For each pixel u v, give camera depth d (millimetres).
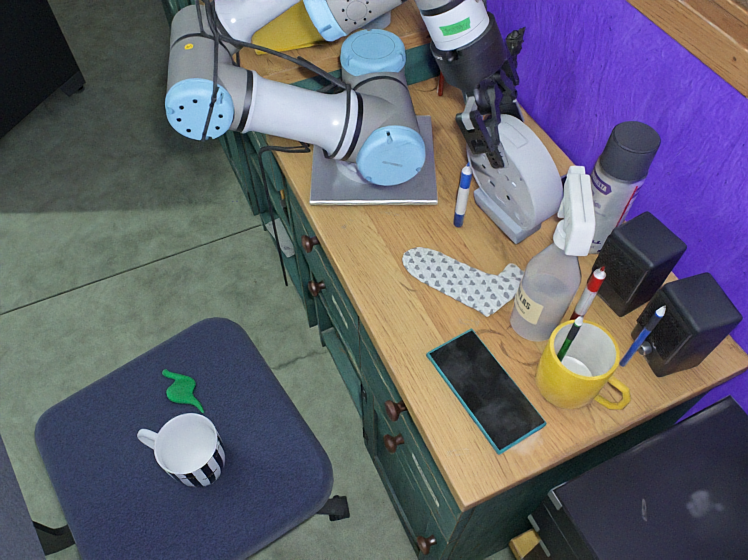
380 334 832
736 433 787
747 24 692
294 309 1774
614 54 870
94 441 1076
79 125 2224
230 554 975
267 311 1771
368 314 850
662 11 754
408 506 1246
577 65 950
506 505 913
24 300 1798
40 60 2108
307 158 1023
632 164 760
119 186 2052
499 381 781
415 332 834
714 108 748
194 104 677
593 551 710
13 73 2029
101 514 1006
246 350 1176
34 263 1874
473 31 640
